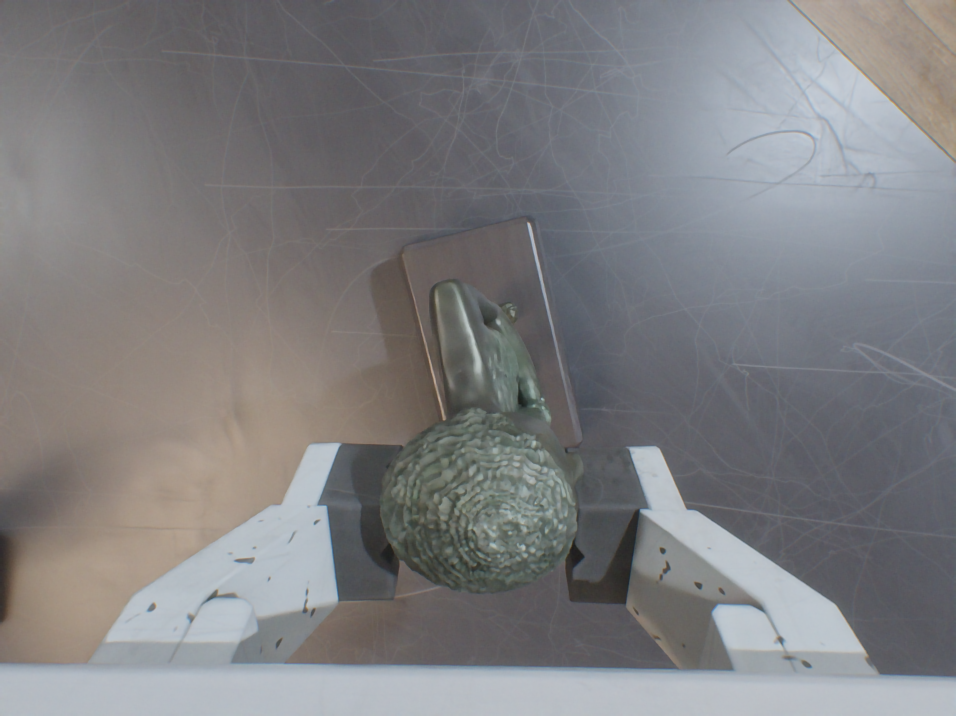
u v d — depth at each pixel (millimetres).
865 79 268
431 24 270
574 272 281
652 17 268
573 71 271
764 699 51
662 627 85
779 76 269
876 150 271
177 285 286
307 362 289
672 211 277
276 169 279
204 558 75
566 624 301
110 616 306
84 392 294
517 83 272
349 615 303
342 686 52
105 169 281
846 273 278
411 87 273
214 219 282
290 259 284
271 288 285
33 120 280
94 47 275
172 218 283
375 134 276
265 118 277
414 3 269
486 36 270
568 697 51
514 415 84
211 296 287
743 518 292
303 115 276
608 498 87
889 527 291
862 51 1019
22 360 292
